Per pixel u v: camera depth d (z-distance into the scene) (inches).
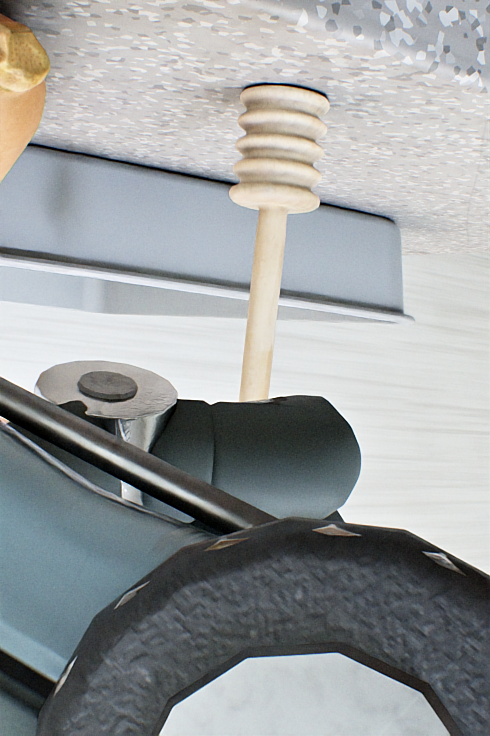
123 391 4.24
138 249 12.84
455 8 7.71
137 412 4.12
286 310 18.34
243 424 4.33
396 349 34.18
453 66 7.73
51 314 27.01
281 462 4.32
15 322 26.44
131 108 9.95
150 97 9.43
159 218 13.01
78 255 12.41
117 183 12.71
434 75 7.74
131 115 10.26
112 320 28.06
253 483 4.30
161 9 6.88
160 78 8.72
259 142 8.53
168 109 9.85
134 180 12.84
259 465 4.29
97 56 8.20
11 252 11.96
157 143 11.55
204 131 10.68
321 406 4.56
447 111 8.74
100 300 25.72
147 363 28.79
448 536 36.34
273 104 8.55
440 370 35.46
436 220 14.86
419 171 11.48
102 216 12.59
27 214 12.08
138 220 12.85
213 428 4.31
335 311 14.25
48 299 25.26
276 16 6.83
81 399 4.15
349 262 14.56
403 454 34.73
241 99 8.80
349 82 8.22
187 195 13.23
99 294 25.71
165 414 4.19
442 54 7.65
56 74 8.89
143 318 28.61
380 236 14.88
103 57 8.22
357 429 33.44
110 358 28.11
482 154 10.22
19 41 6.57
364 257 14.71
